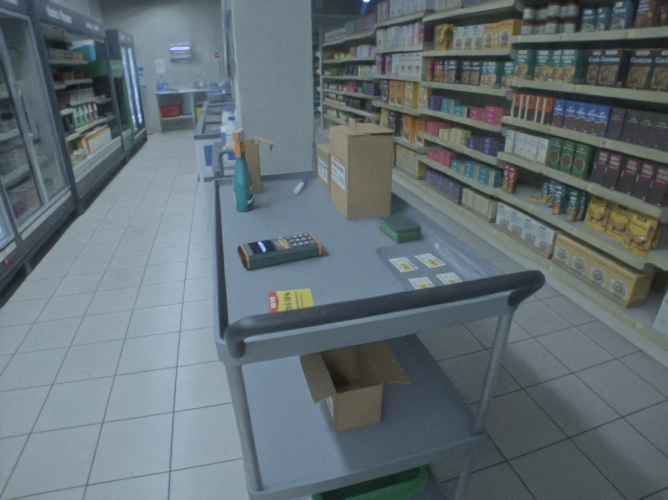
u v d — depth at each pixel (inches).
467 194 135.80
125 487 51.16
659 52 67.33
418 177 171.06
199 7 330.52
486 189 121.93
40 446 56.43
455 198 143.03
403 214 43.07
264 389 39.46
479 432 32.79
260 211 44.37
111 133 226.36
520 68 100.67
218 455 56.75
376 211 42.18
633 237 76.34
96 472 53.00
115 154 214.55
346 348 38.56
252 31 56.45
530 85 96.60
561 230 99.73
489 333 83.02
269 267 32.33
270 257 32.04
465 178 132.36
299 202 46.99
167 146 286.55
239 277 30.87
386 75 181.16
